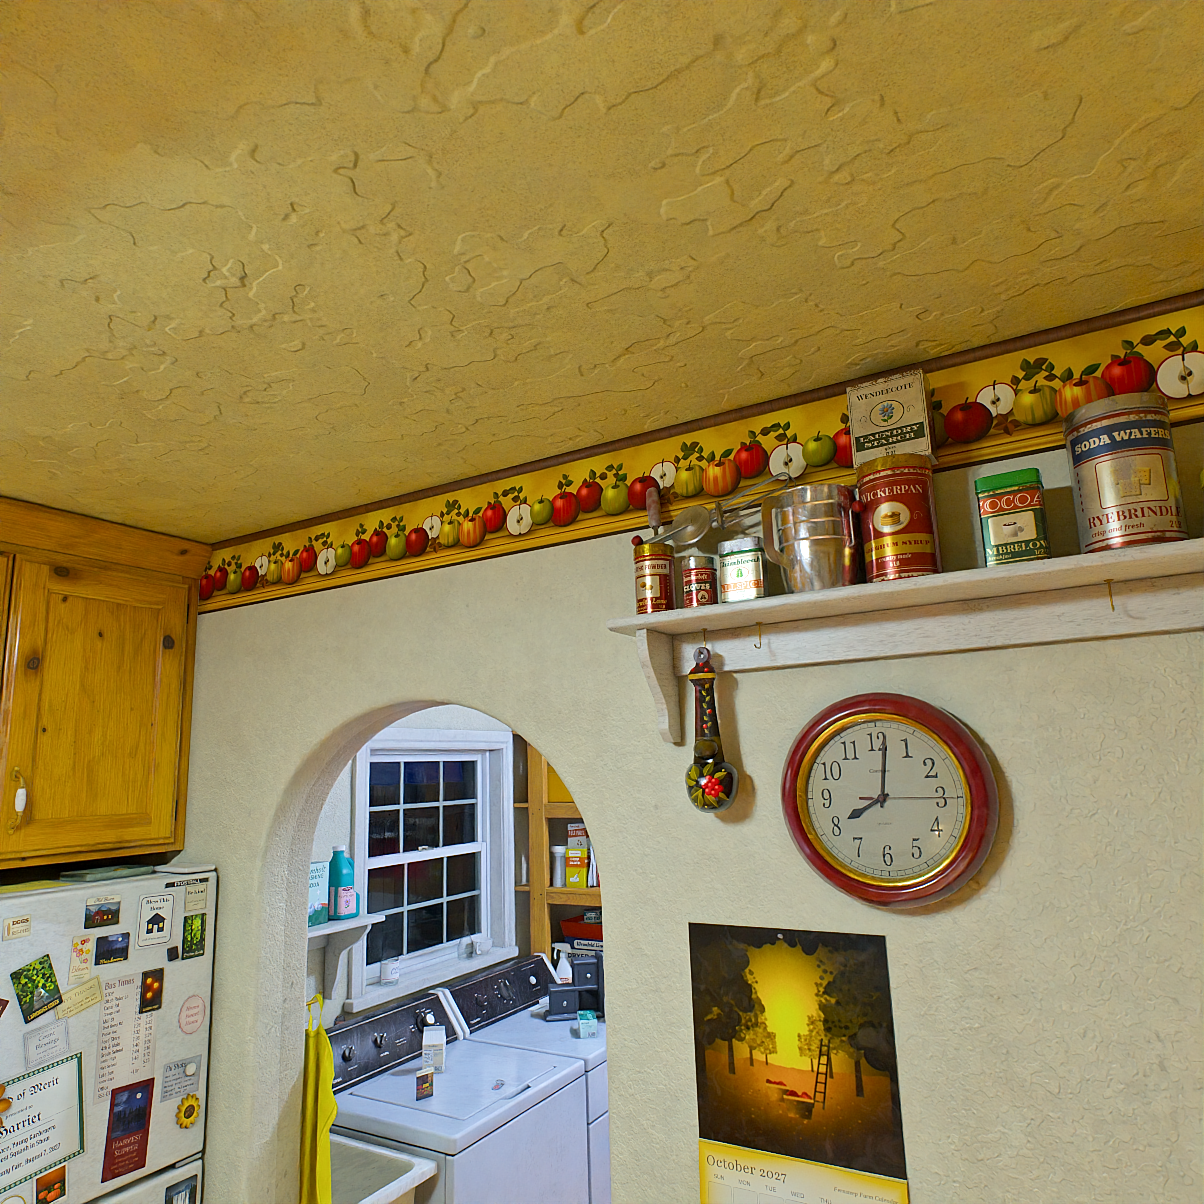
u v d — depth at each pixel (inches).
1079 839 41.22
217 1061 70.00
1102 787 41.04
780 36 26.19
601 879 54.33
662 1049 50.51
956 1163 41.89
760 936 48.39
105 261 36.29
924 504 43.57
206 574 80.44
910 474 43.72
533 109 28.75
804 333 44.42
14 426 52.53
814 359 47.34
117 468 60.09
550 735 57.83
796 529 45.89
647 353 46.00
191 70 26.70
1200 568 38.95
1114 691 41.36
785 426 52.25
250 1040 68.65
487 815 155.78
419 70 26.99
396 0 24.53
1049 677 42.89
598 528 58.26
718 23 25.65
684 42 26.29
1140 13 25.81
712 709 49.68
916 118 29.74
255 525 74.66
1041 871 41.84
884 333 44.71
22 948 59.04
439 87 27.69
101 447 56.25
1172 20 26.10
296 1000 72.57
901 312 42.66
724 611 47.03
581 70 27.21
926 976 43.79
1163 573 39.78
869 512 44.57
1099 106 29.48
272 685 73.30
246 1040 68.67
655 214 34.43
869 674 47.49
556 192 32.92
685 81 27.79
